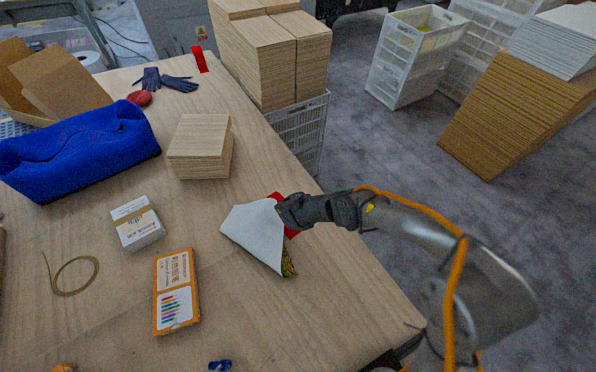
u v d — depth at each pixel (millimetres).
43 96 842
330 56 2994
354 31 3471
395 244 1555
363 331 610
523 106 1504
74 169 743
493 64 1548
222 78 1254
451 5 2229
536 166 2040
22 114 931
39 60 831
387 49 2154
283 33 1009
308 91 1239
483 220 1696
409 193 1803
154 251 703
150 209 729
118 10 3483
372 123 2265
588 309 1379
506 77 1518
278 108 1210
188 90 1162
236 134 1011
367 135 2162
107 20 3272
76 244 704
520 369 1195
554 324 1324
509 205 1785
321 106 1344
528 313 206
